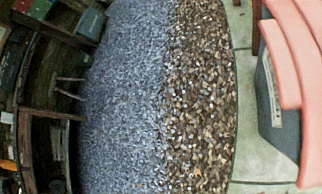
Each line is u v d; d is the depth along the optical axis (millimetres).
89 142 1118
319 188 163
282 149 148
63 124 1155
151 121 741
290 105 91
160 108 724
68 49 1372
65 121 1121
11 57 621
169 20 841
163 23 874
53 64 1198
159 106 731
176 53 739
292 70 93
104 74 1170
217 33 622
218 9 643
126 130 839
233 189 419
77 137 1336
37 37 932
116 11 1492
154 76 795
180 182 561
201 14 703
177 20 800
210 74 604
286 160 329
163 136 674
